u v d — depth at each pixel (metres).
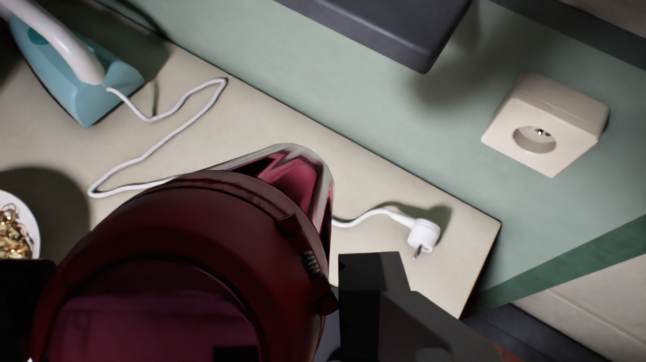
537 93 0.395
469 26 0.404
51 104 0.690
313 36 0.537
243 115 0.697
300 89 0.653
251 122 0.692
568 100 0.393
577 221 0.549
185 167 0.655
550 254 0.645
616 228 0.521
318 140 0.685
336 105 0.635
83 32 0.751
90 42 0.655
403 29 0.339
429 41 0.335
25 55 0.667
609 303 1.105
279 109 0.705
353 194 0.650
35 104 0.688
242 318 0.084
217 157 0.665
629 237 0.520
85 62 0.593
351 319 0.093
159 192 0.103
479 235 0.632
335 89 0.603
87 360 0.084
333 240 0.619
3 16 0.668
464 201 0.657
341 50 0.530
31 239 0.569
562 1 0.340
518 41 0.389
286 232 0.102
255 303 0.085
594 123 0.384
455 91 0.481
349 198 0.647
